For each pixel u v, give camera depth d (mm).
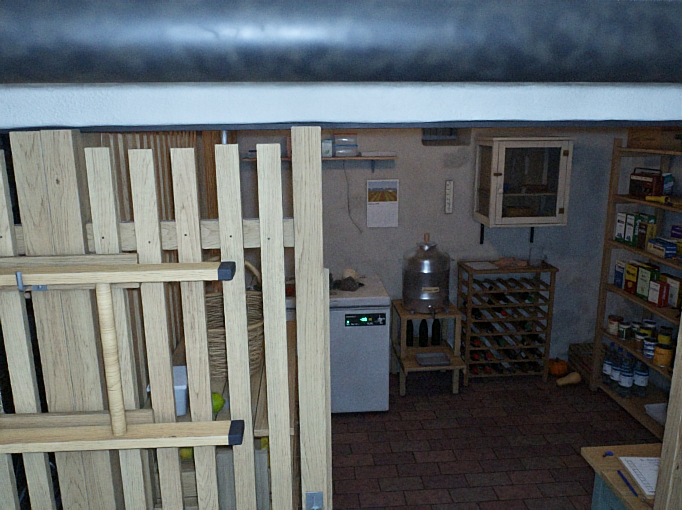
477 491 3066
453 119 1148
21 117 1082
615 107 1158
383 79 676
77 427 1204
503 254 4415
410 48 633
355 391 3834
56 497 2353
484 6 628
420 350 4236
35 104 1079
